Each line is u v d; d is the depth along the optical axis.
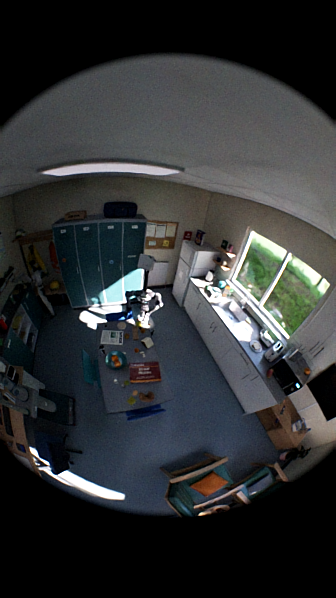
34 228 1.762
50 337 2.006
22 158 0.205
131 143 0.434
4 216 1.058
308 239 1.141
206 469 0.528
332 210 0.319
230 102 0.090
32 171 0.481
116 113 0.166
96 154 0.556
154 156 0.669
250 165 0.443
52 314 2.373
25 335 1.511
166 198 2.496
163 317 3.050
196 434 1.246
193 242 2.907
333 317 0.726
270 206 1.554
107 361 1.352
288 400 1.187
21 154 0.165
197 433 1.260
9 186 0.526
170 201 2.561
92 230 1.939
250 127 0.160
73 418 1.039
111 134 0.309
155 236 2.916
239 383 1.664
